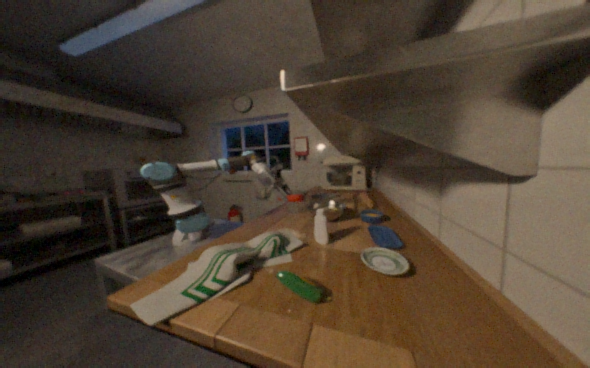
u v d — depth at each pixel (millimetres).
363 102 199
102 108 1410
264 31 1099
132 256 500
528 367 155
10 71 1102
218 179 2228
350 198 981
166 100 2130
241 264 349
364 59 142
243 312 235
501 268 202
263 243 427
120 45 1189
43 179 1530
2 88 1007
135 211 2171
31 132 1477
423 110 182
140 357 181
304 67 158
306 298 241
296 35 1138
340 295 261
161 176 436
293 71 162
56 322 227
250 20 1015
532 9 162
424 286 277
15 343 200
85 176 1717
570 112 135
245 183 2105
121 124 1960
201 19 1000
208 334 206
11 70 1114
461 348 182
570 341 138
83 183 1757
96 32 1022
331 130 355
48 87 1195
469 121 171
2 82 1007
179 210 473
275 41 1187
